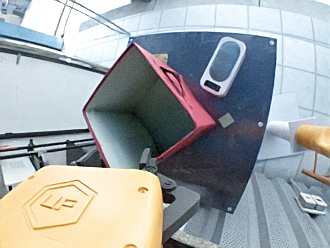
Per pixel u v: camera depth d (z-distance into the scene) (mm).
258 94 421
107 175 83
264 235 377
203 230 449
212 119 476
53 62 1131
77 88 1455
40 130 1169
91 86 1613
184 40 543
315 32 664
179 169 579
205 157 524
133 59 376
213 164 509
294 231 373
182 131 523
